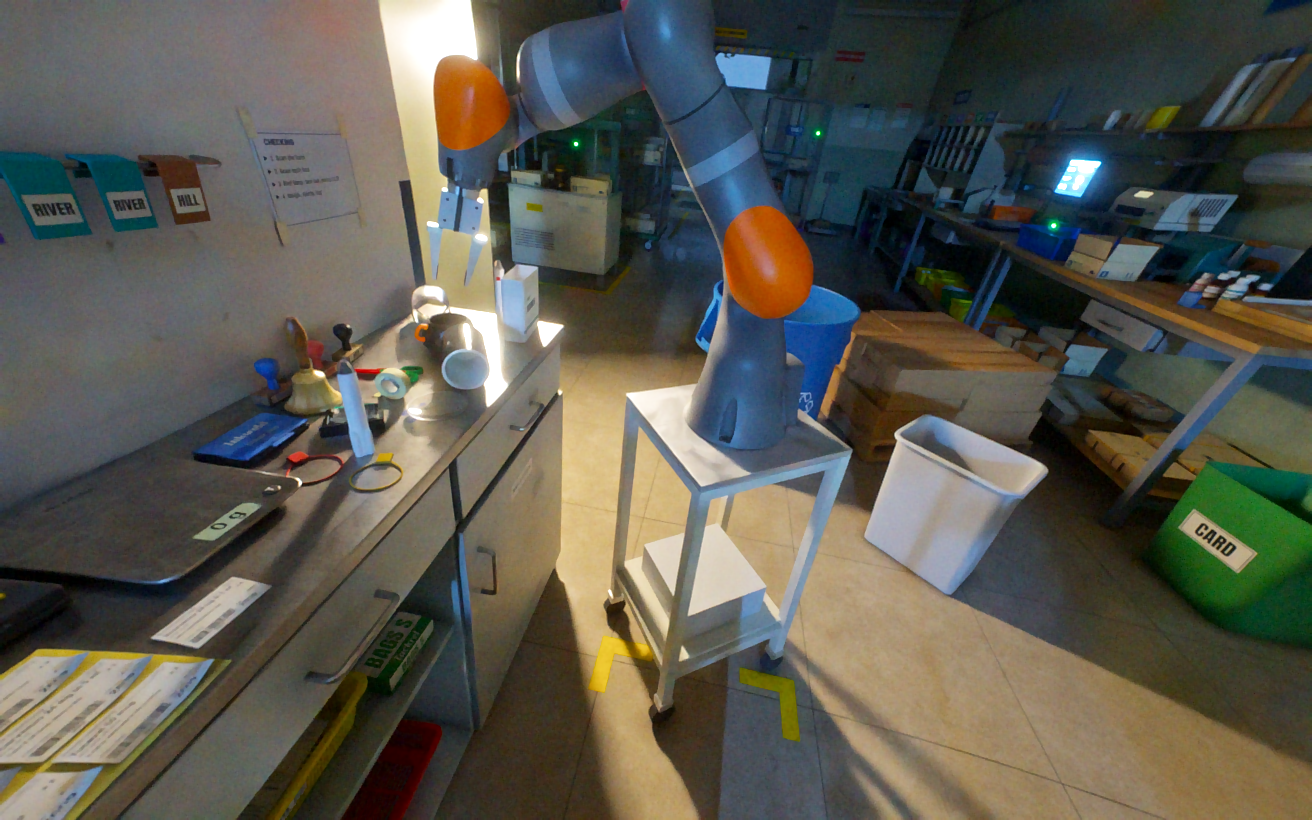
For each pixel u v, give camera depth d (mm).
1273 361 2216
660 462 2332
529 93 855
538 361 1163
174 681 490
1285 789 1474
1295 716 1655
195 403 821
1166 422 2840
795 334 1916
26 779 436
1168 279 2663
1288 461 2441
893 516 1898
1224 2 3299
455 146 928
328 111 973
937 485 1731
